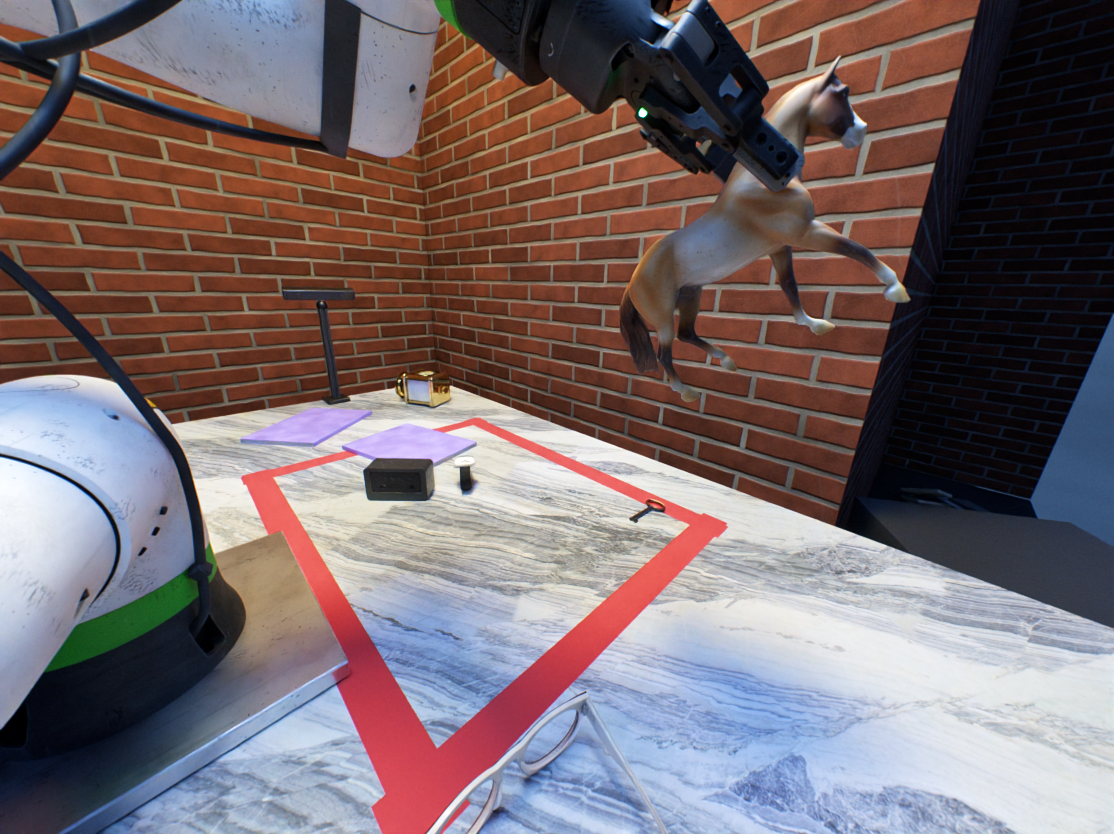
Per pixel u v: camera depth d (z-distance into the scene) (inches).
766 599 17.72
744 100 8.02
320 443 33.37
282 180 52.35
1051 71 70.50
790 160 8.88
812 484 32.58
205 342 50.46
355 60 10.50
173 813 10.12
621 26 8.28
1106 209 69.36
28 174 38.33
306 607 15.74
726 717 12.76
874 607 17.43
